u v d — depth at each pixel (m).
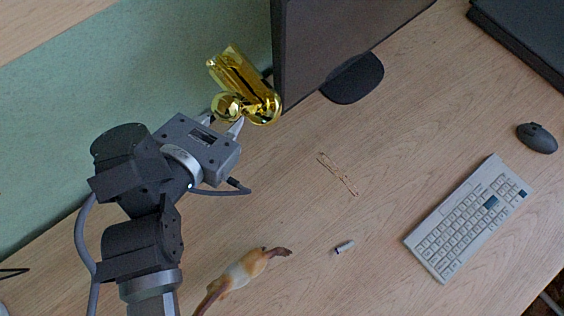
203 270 0.663
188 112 0.758
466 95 0.795
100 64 0.487
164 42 0.538
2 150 0.491
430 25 0.865
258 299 0.645
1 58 0.122
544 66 0.785
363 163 0.738
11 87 0.423
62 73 0.456
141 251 0.255
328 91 0.785
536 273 0.660
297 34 0.443
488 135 0.760
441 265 0.649
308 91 0.654
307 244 0.680
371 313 0.637
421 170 0.733
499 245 0.679
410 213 0.701
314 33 0.474
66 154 0.593
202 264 0.667
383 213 0.701
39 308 0.640
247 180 0.726
